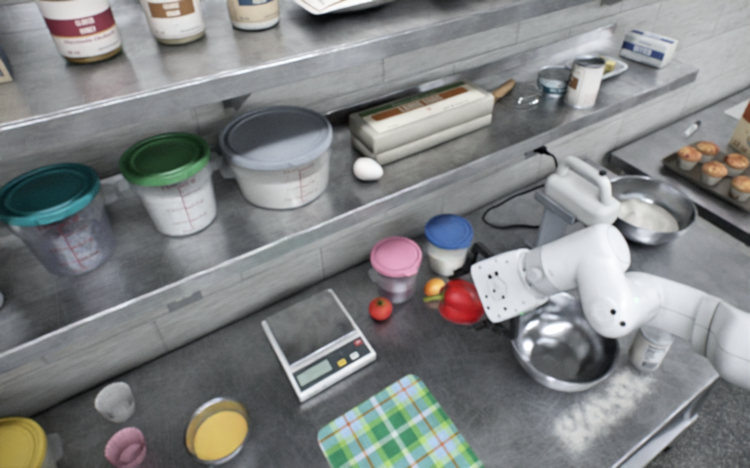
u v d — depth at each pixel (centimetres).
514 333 82.8
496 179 158.7
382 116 100.5
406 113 101.5
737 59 209.4
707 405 205.8
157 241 82.6
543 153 150.0
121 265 78.5
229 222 86.2
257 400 110.5
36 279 76.3
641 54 135.5
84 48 62.4
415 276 131.7
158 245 81.9
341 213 88.2
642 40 133.7
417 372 115.7
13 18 71.1
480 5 82.7
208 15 78.1
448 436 104.3
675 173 177.5
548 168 172.5
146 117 60.7
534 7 87.2
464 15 79.5
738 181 162.9
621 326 65.7
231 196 91.7
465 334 123.6
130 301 73.3
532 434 105.1
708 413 203.2
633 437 104.7
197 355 119.1
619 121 182.2
